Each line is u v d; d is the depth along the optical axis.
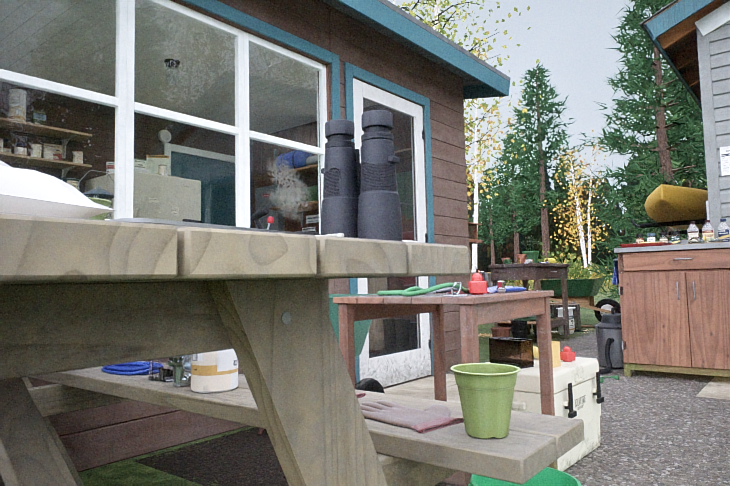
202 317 0.701
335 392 0.824
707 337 3.630
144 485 2.004
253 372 0.729
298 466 0.758
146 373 1.703
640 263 3.899
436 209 4.344
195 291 0.695
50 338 0.561
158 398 1.438
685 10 4.128
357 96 3.676
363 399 1.275
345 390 0.842
